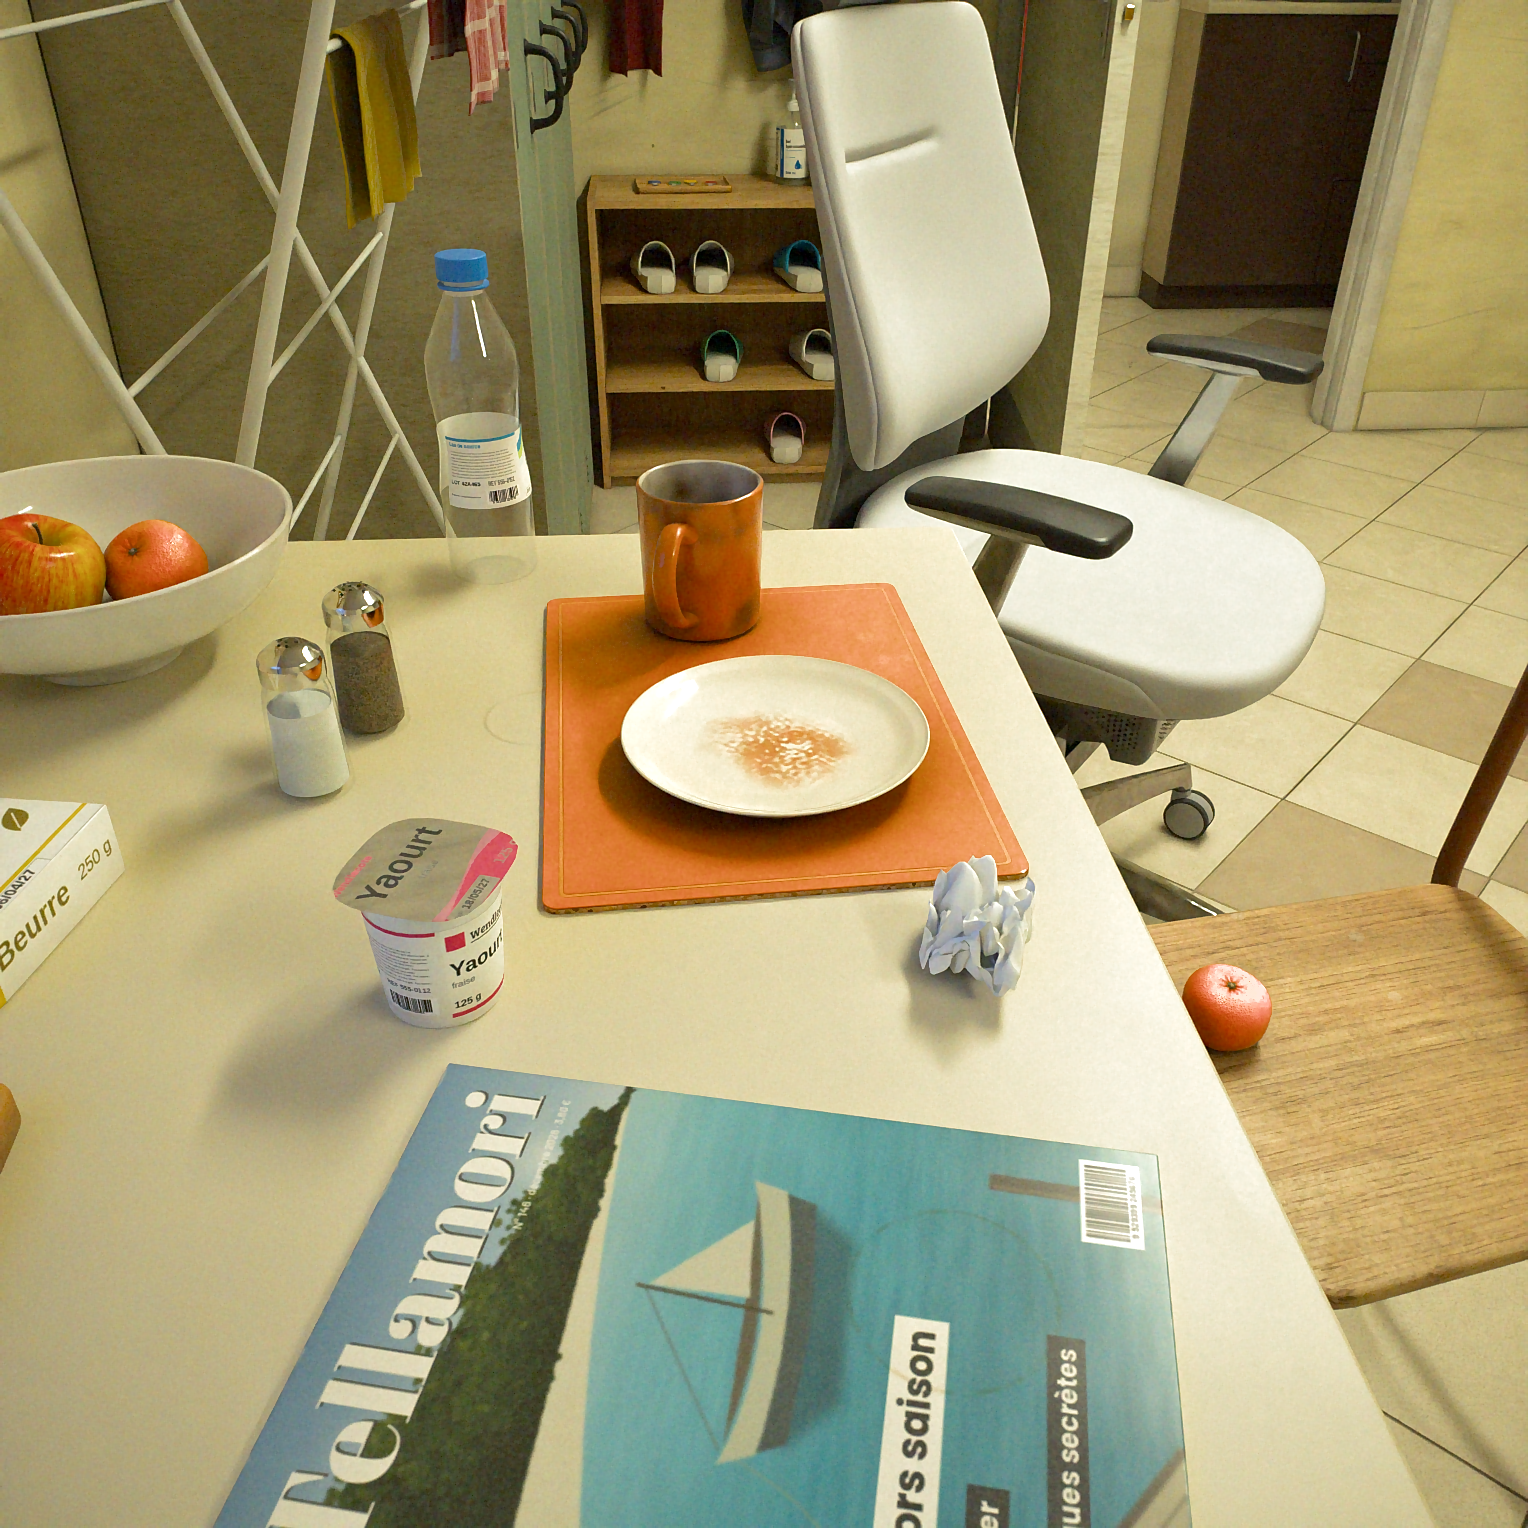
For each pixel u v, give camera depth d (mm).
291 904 653
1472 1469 1186
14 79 1418
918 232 1505
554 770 747
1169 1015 594
